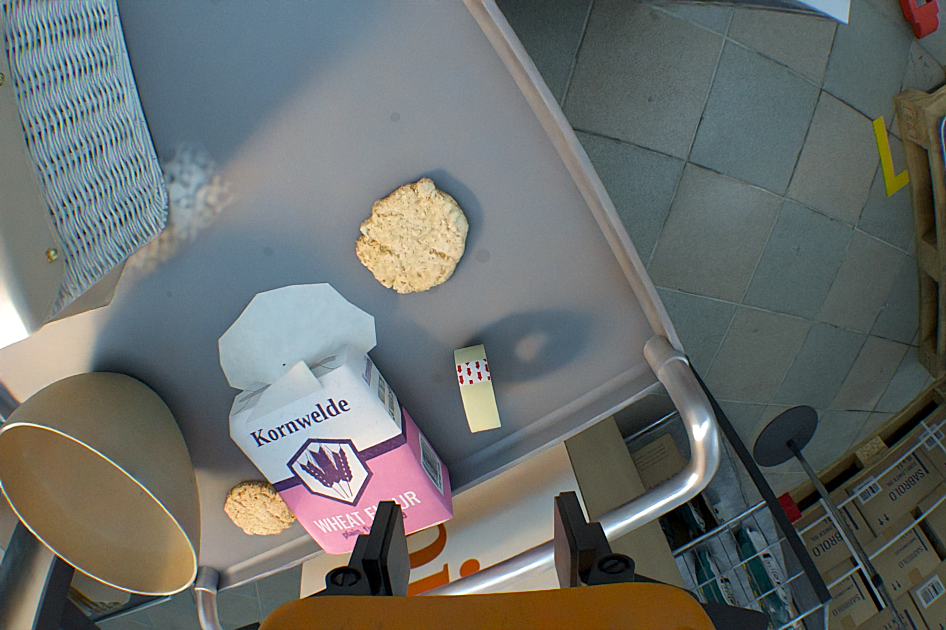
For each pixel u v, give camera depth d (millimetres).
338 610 103
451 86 290
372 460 358
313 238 325
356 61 275
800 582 1103
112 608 724
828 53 1108
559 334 385
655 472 1366
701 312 1465
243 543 463
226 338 347
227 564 480
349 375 339
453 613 103
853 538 1360
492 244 344
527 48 1059
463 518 585
